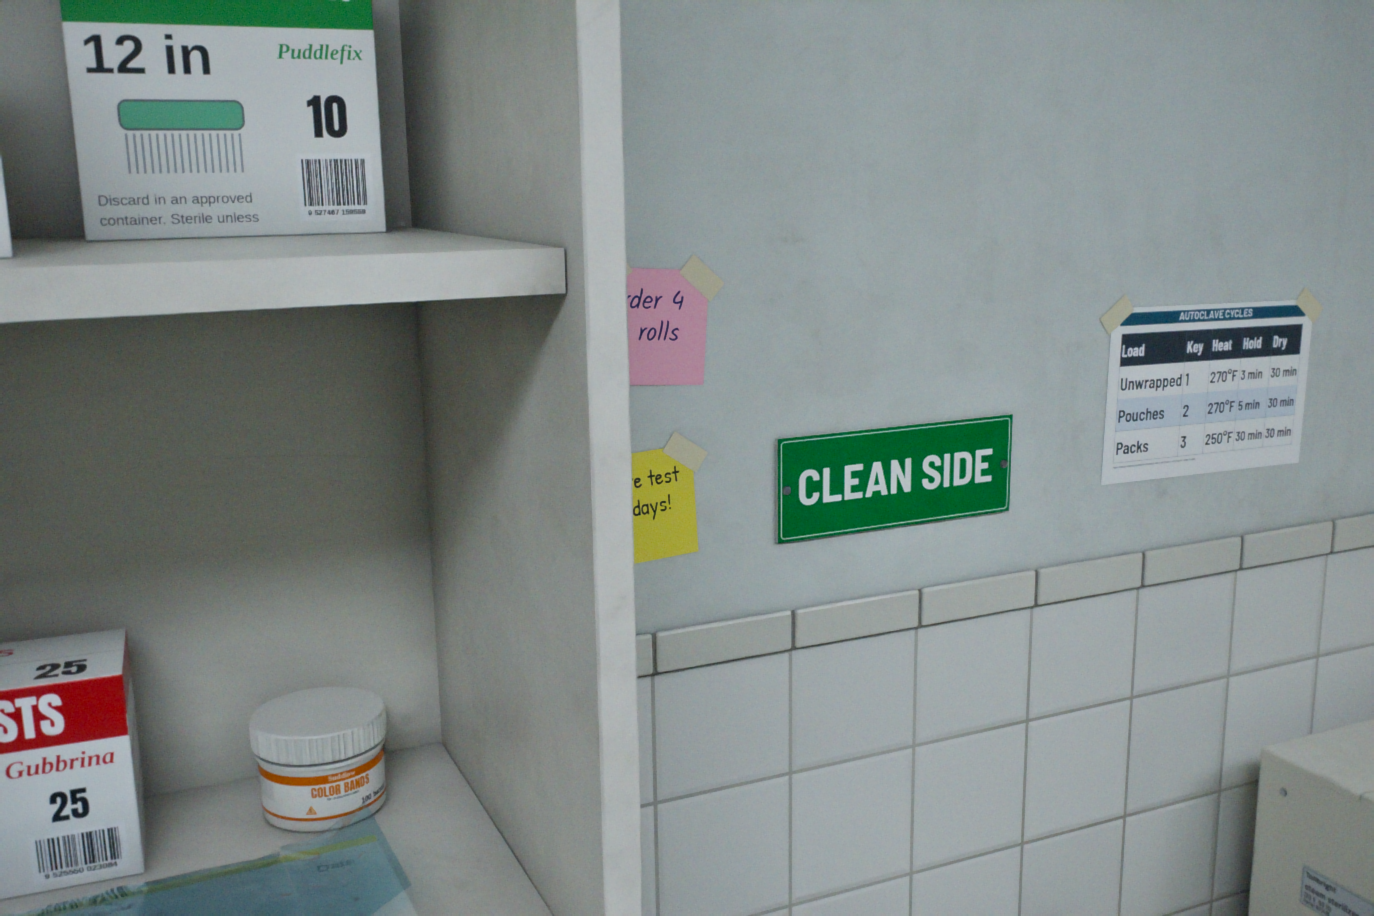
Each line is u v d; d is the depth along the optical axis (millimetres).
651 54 834
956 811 1055
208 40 640
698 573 917
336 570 794
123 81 630
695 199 865
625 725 556
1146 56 994
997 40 938
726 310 889
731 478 914
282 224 670
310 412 771
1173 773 1150
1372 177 1116
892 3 898
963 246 958
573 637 571
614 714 553
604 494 533
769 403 916
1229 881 1206
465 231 666
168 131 641
